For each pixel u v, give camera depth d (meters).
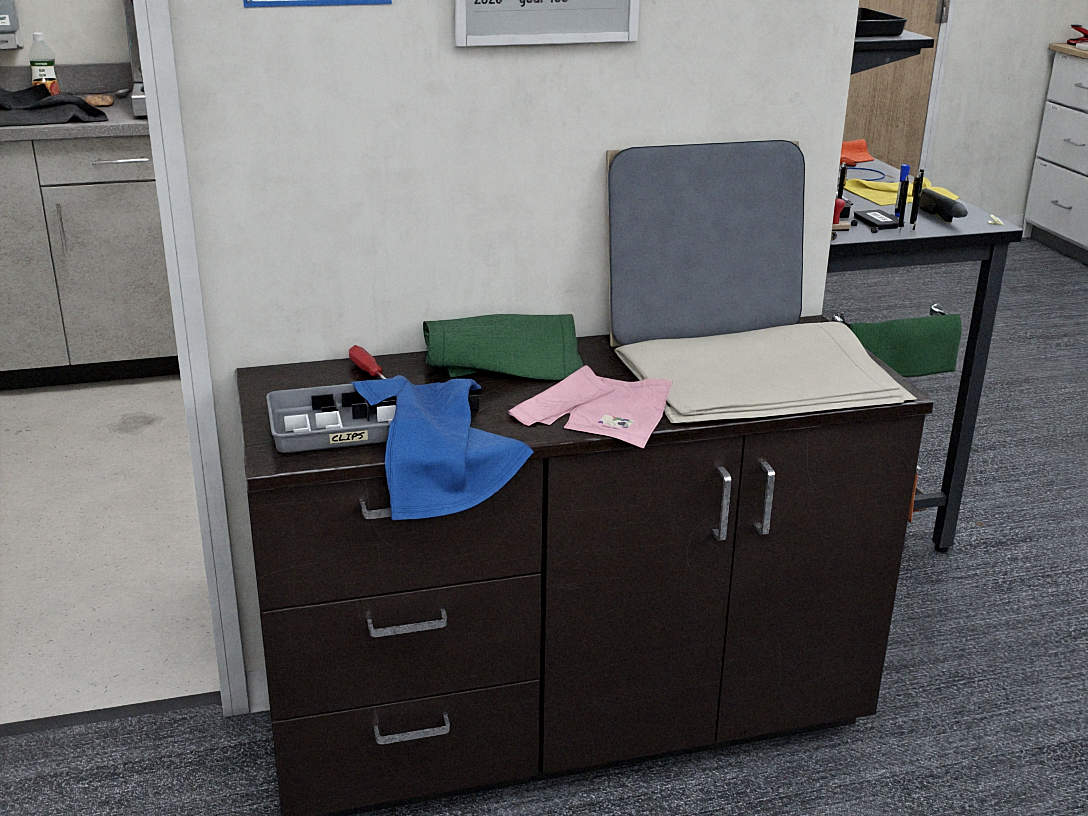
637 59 2.230
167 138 2.062
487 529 2.059
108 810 2.341
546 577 2.134
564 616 2.180
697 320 2.375
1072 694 2.691
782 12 2.264
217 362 2.265
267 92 2.084
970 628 2.911
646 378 2.214
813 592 2.311
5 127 3.657
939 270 5.311
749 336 2.369
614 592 2.187
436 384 2.203
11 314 3.896
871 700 2.476
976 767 2.476
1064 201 5.423
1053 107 5.431
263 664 2.573
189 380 2.253
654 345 2.311
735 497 2.167
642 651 2.262
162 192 2.097
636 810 2.357
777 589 2.284
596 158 2.290
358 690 2.130
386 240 2.251
